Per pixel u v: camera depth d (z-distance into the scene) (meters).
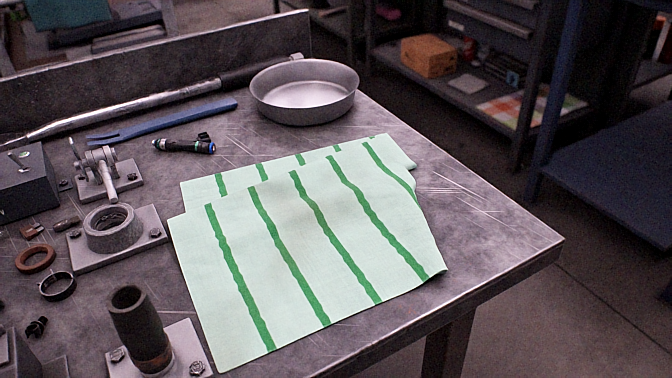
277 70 0.717
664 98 2.516
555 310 1.483
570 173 1.731
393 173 0.536
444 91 2.271
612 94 2.103
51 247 0.466
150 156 0.599
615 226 1.766
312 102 0.688
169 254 0.463
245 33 0.740
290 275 0.436
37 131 0.623
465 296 0.416
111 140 0.620
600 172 1.730
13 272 0.450
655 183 1.669
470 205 0.505
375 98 2.607
